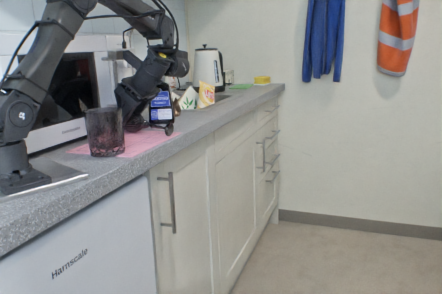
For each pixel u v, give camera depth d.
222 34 2.380
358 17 2.089
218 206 1.426
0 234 0.521
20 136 0.669
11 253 0.578
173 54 1.008
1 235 0.522
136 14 0.879
